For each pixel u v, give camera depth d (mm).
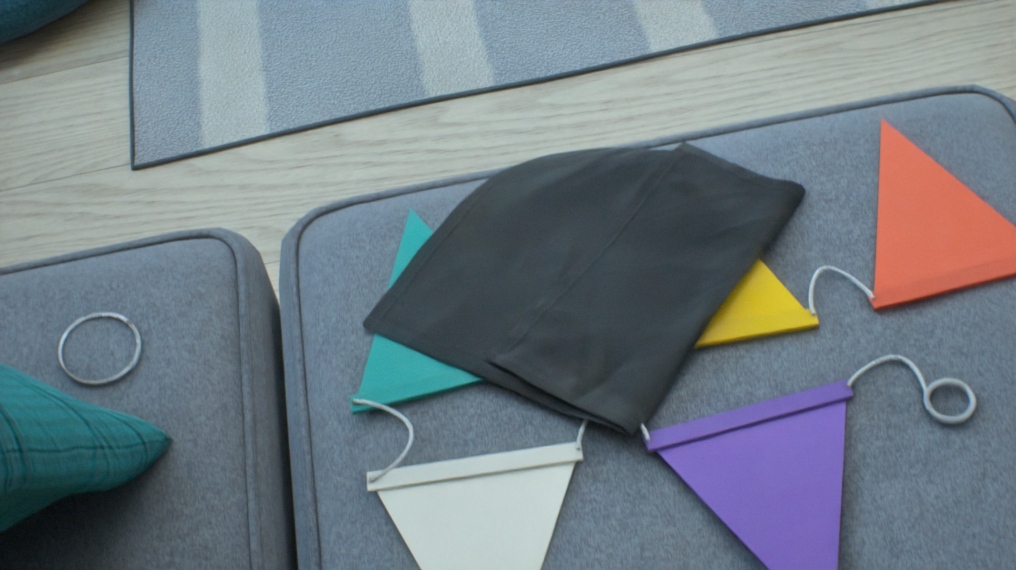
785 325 851
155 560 809
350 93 1688
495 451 826
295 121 1669
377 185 1596
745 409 818
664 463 811
